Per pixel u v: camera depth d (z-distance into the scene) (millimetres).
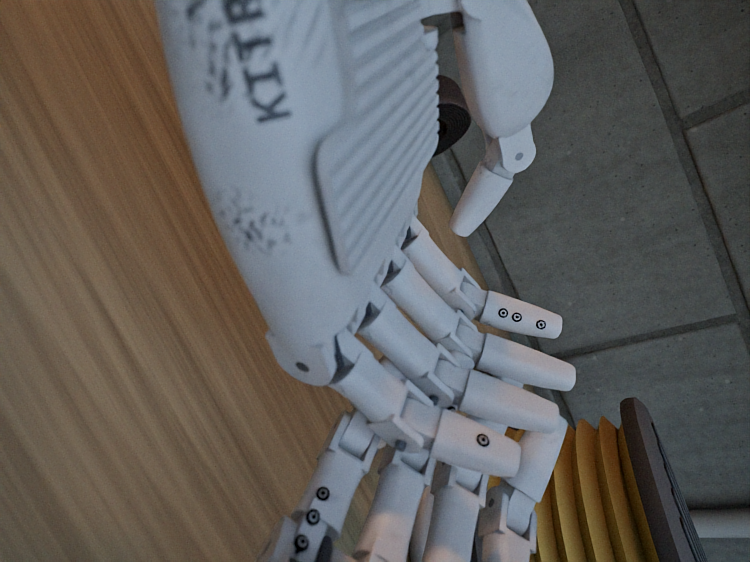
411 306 130
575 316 437
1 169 109
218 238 165
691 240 367
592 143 379
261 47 53
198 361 139
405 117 89
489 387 121
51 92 128
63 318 110
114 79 149
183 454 124
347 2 57
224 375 146
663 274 386
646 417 241
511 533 117
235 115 57
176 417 126
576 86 370
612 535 205
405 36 81
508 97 113
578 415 470
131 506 108
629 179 374
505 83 110
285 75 56
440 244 381
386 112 79
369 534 102
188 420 129
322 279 76
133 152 146
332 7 57
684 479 436
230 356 150
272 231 68
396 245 131
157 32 175
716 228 358
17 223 108
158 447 119
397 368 123
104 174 134
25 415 96
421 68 94
